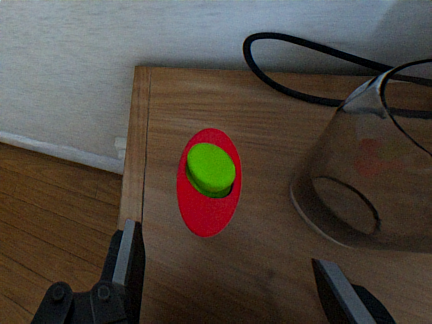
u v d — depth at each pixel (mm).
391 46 200
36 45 375
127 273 101
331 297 85
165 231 188
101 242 691
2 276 722
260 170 192
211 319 152
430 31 182
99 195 773
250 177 192
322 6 193
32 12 316
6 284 706
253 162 197
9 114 722
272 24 219
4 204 862
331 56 225
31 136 847
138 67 299
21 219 808
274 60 249
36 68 435
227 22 232
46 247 731
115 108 457
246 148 205
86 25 301
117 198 749
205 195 130
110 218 721
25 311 651
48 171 884
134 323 96
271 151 198
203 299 159
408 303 132
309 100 208
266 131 208
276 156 194
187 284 166
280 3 202
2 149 1017
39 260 715
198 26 247
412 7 173
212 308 155
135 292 103
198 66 293
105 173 810
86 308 94
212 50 266
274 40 231
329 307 88
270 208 176
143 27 273
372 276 142
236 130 217
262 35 224
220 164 116
